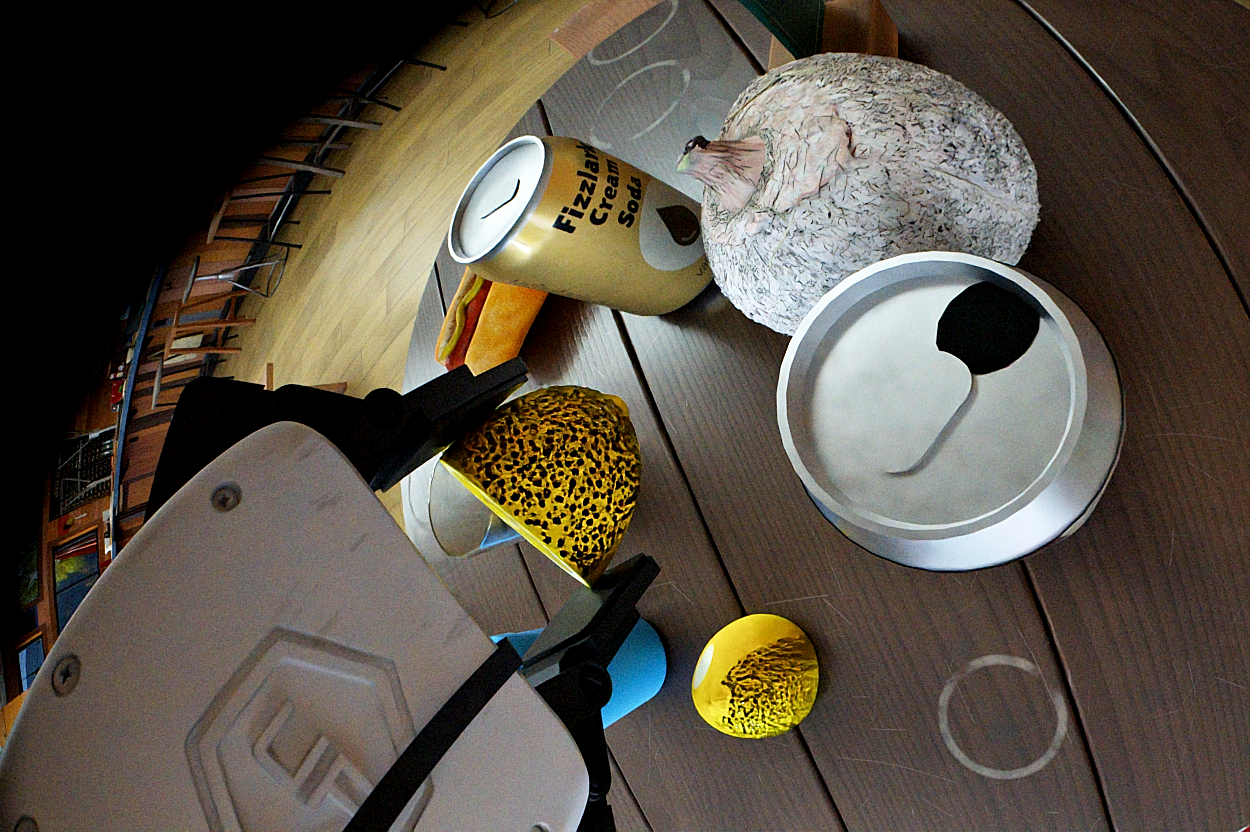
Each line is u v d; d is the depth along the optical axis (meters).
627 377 0.229
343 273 1.034
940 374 0.081
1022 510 0.092
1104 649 0.239
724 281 0.139
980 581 0.240
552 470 0.107
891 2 0.091
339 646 0.058
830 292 0.075
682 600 0.280
